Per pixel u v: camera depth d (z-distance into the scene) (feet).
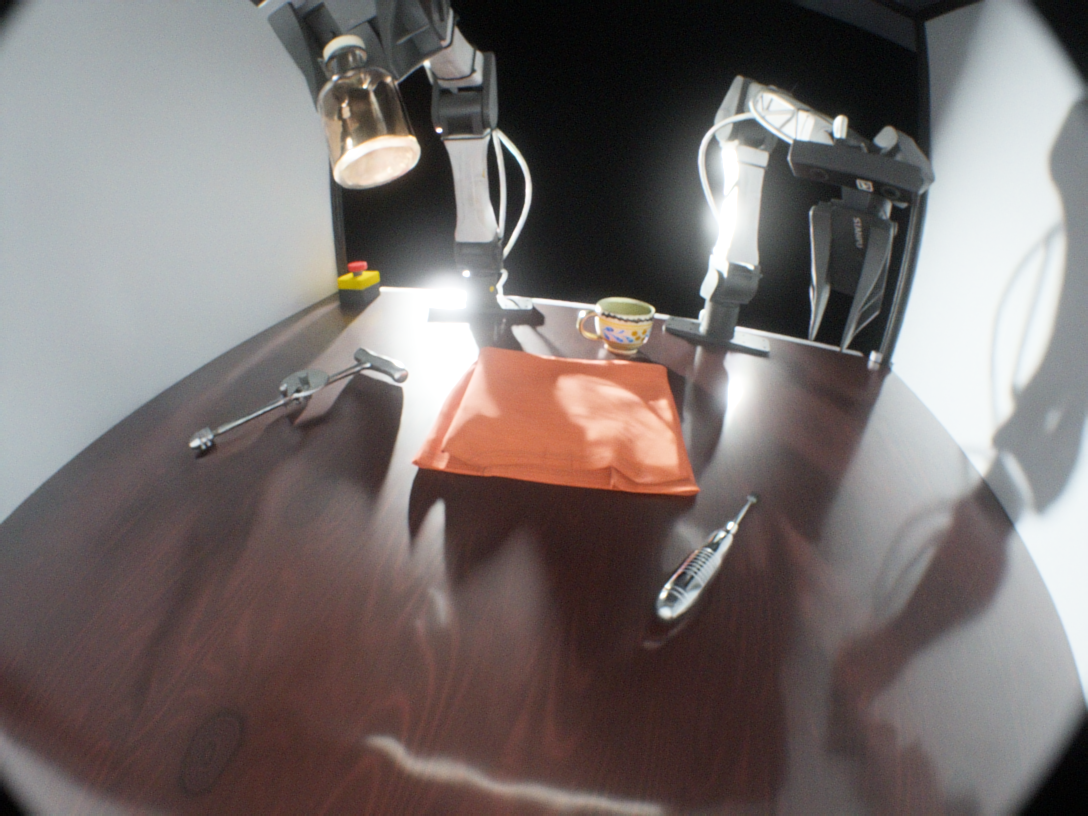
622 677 0.759
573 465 1.364
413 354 2.105
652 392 1.750
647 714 0.679
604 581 0.985
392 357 2.073
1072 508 0.551
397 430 1.529
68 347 1.136
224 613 0.804
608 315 2.029
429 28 0.740
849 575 0.919
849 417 1.662
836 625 0.791
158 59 1.078
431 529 1.125
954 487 1.169
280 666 0.720
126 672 0.571
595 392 1.744
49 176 0.800
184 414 1.562
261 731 0.576
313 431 1.502
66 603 0.647
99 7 0.566
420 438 1.491
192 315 1.867
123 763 0.374
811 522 1.116
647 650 0.812
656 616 0.827
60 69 0.582
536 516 1.182
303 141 2.343
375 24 0.749
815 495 1.222
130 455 1.275
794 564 0.984
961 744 0.365
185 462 1.282
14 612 0.512
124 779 0.342
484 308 2.649
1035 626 0.498
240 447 1.389
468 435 1.428
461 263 2.487
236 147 1.832
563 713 0.693
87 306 1.206
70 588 0.695
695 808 0.488
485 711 0.694
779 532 1.094
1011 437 1.016
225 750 0.513
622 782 0.557
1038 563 0.681
